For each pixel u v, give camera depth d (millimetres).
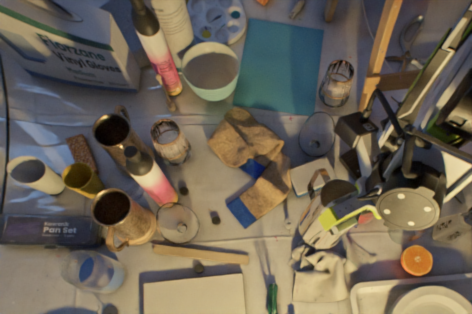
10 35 699
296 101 790
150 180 573
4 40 713
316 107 789
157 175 580
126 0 828
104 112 764
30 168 679
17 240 658
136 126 758
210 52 751
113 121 643
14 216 670
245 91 791
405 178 277
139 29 611
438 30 854
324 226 388
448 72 247
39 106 759
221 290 664
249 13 849
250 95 789
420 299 653
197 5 838
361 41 844
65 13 660
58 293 660
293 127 774
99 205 602
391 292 683
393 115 325
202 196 723
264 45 827
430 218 286
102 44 660
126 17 824
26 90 765
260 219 716
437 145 267
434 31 853
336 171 750
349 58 829
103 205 615
